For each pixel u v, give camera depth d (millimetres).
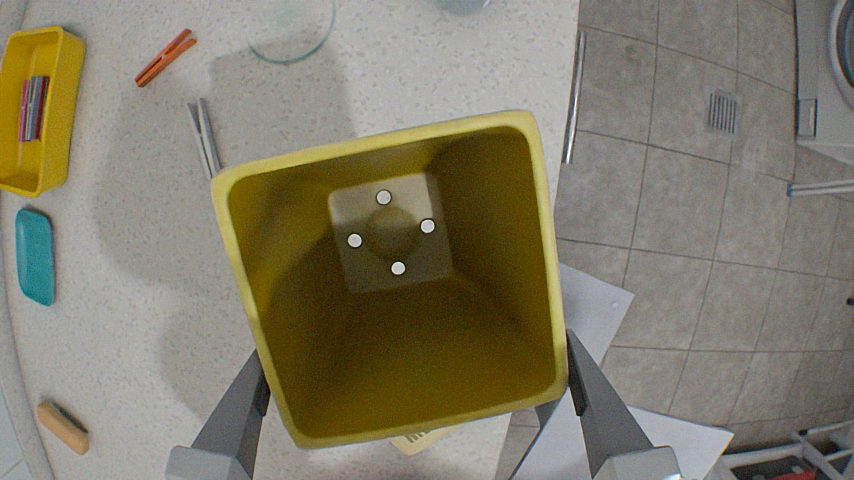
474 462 426
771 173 1260
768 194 1271
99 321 412
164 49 358
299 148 382
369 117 377
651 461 102
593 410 122
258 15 364
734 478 1169
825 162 1247
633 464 102
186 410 425
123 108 377
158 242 396
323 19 365
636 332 1344
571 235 1301
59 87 335
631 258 1308
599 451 113
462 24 365
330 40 368
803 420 1410
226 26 365
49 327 417
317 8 363
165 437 432
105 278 404
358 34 367
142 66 370
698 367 1363
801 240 1292
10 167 368
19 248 391
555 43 366
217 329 408
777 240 1293
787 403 1393
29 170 384
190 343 412
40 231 395
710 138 1249
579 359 140
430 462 426
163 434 432
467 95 374
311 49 369
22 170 383
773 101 1223
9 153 362
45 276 403
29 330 419
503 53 368
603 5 1197
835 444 1367
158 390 422
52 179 356
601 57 1222
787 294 1322
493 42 367
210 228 393
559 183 1279
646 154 1262
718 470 1257
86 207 392
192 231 394
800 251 1298
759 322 1338
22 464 396
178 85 374
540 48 367
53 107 333
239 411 117
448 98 374
